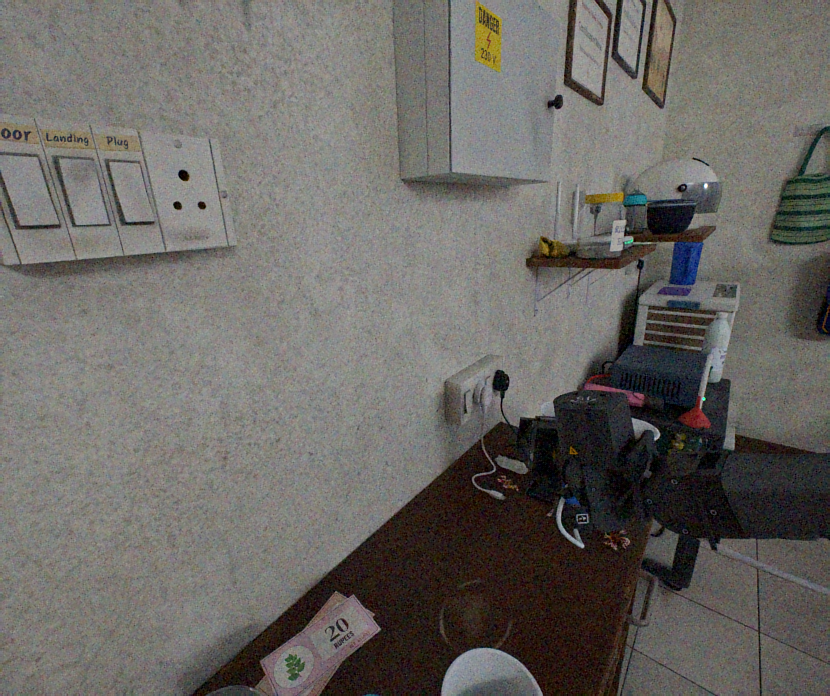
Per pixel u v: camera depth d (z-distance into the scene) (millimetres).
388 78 498
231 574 440
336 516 558
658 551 1382
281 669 441
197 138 308
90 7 275
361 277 519
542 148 685
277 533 481
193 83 331
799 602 1333
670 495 352
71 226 259
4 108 252
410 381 643
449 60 459
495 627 475
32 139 238
